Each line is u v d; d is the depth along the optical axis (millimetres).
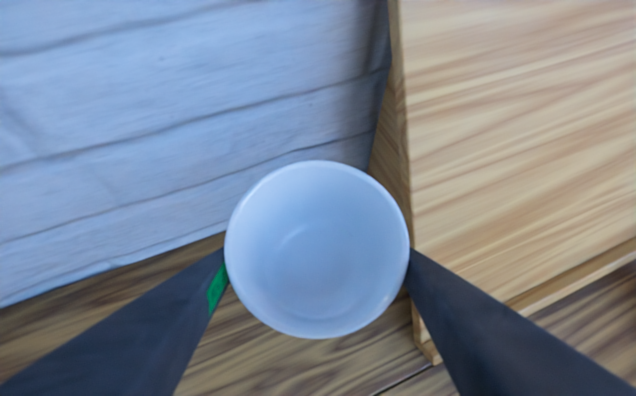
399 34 191
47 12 176
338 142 357
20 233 275
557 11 223
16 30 175
